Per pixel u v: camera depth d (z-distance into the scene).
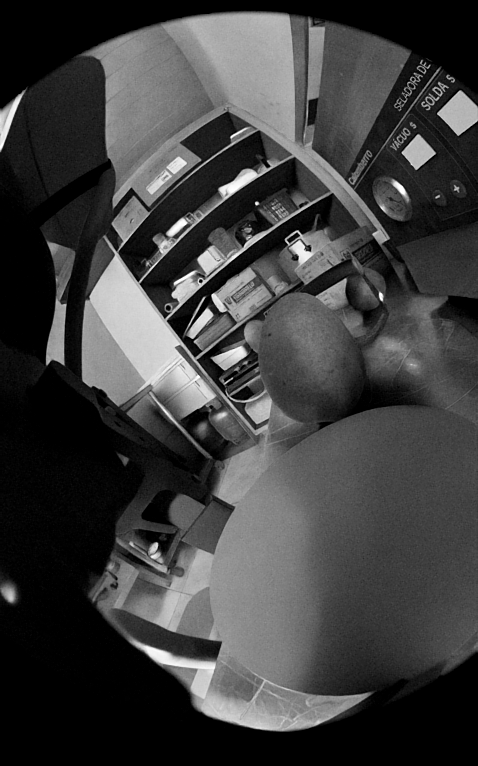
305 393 0.158
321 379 0.153
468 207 0.064
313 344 0.153
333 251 0.465
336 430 0.065
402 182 0.115
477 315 0.132
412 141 0.057
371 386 0.203
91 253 0.051
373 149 0.104
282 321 0.168
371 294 0.355
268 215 1.115
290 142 0.816
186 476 0.068
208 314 1.451
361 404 0.192
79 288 0.052
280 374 0.167
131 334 2.086
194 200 1.346
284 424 0.266
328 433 0.067
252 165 1.231
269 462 0.216
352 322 0.417
